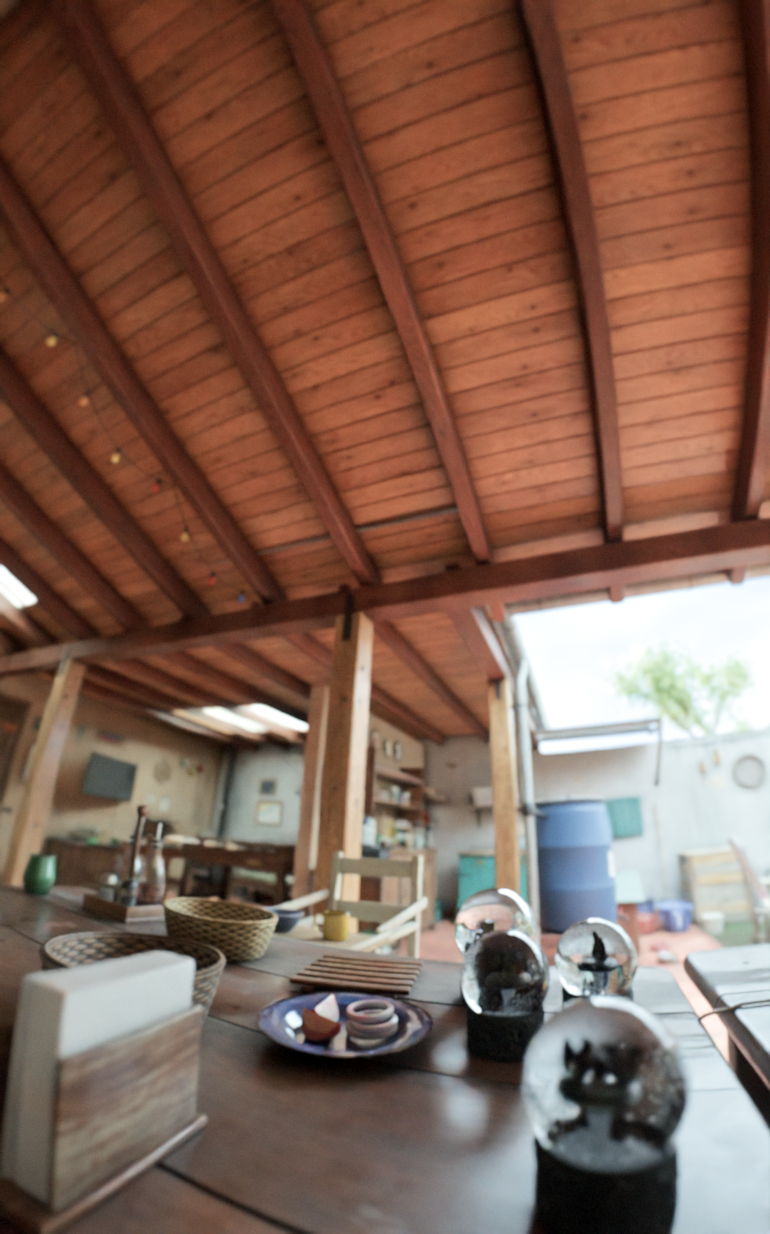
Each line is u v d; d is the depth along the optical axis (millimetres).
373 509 2251
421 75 993
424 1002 535
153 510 2407
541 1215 160
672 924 3635
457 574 2234
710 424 1684
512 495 2093
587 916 2590
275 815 6723
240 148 1173
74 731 5125
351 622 2329
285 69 995
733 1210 139
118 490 2326
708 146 1004
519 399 1753
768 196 993
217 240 1402
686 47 820
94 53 853
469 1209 172
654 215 1190
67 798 4842
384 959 700
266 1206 167
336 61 976
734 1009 384
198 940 656
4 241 1369
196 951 485
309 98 1058
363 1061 362
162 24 878
